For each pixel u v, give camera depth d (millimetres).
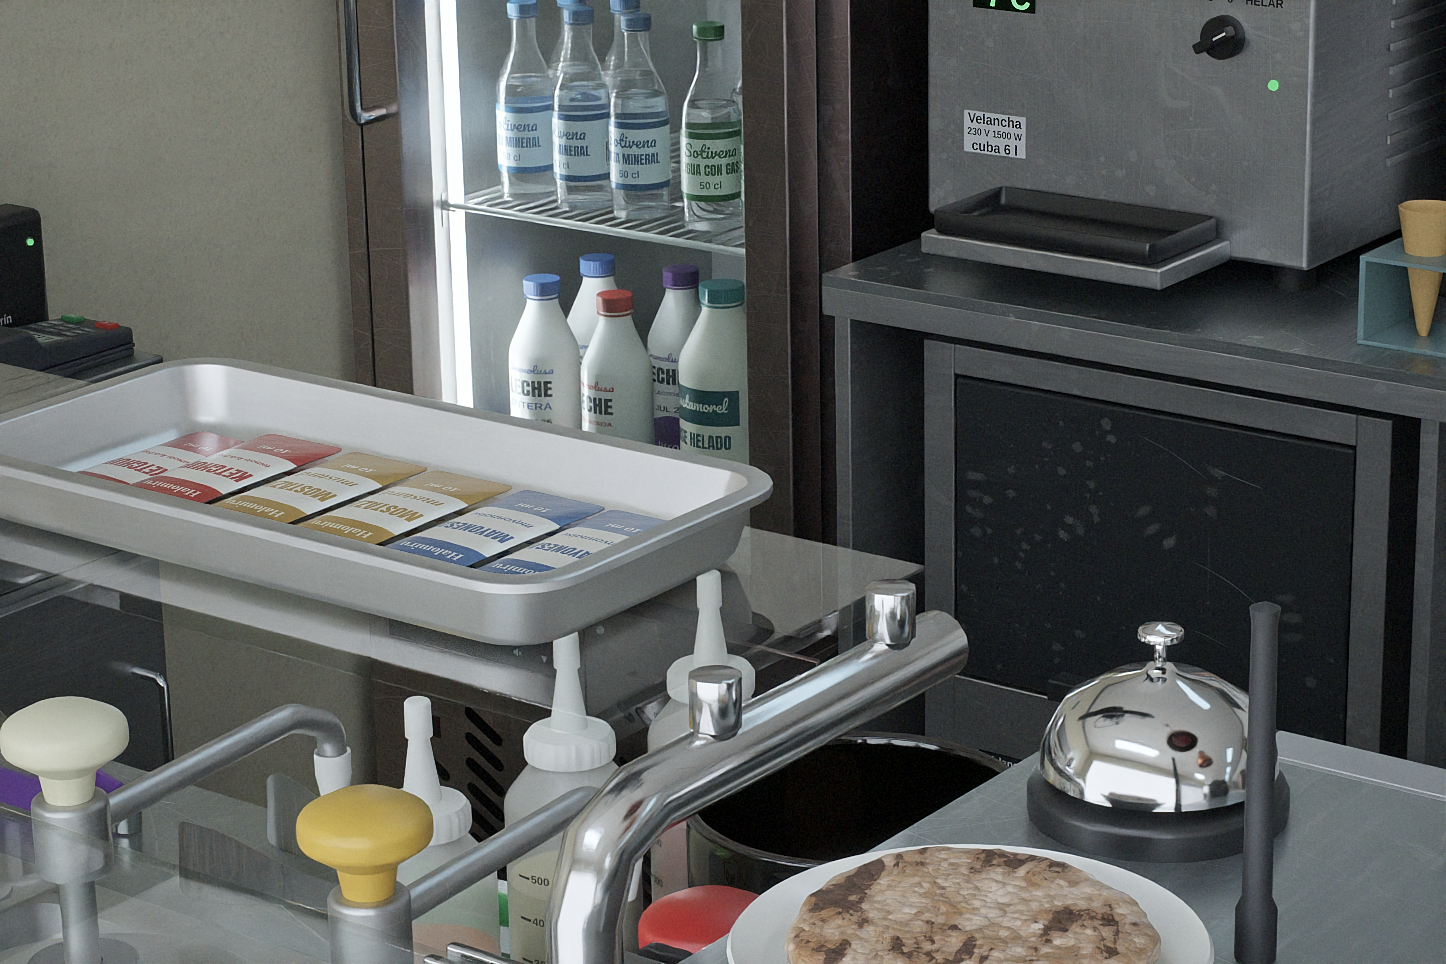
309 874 2104
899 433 3544
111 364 3165
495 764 4205
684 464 1287
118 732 1442
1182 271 3245
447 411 1353
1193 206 3325
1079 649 3436
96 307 3626
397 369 3865
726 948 1069
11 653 3120
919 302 3358
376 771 4106
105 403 1390
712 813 1781
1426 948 1059
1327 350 3131
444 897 1393
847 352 3450
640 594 1220
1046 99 3393
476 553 1241
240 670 3891
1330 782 1181
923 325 3362
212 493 1312
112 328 3175
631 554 1194
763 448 3583
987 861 1063
